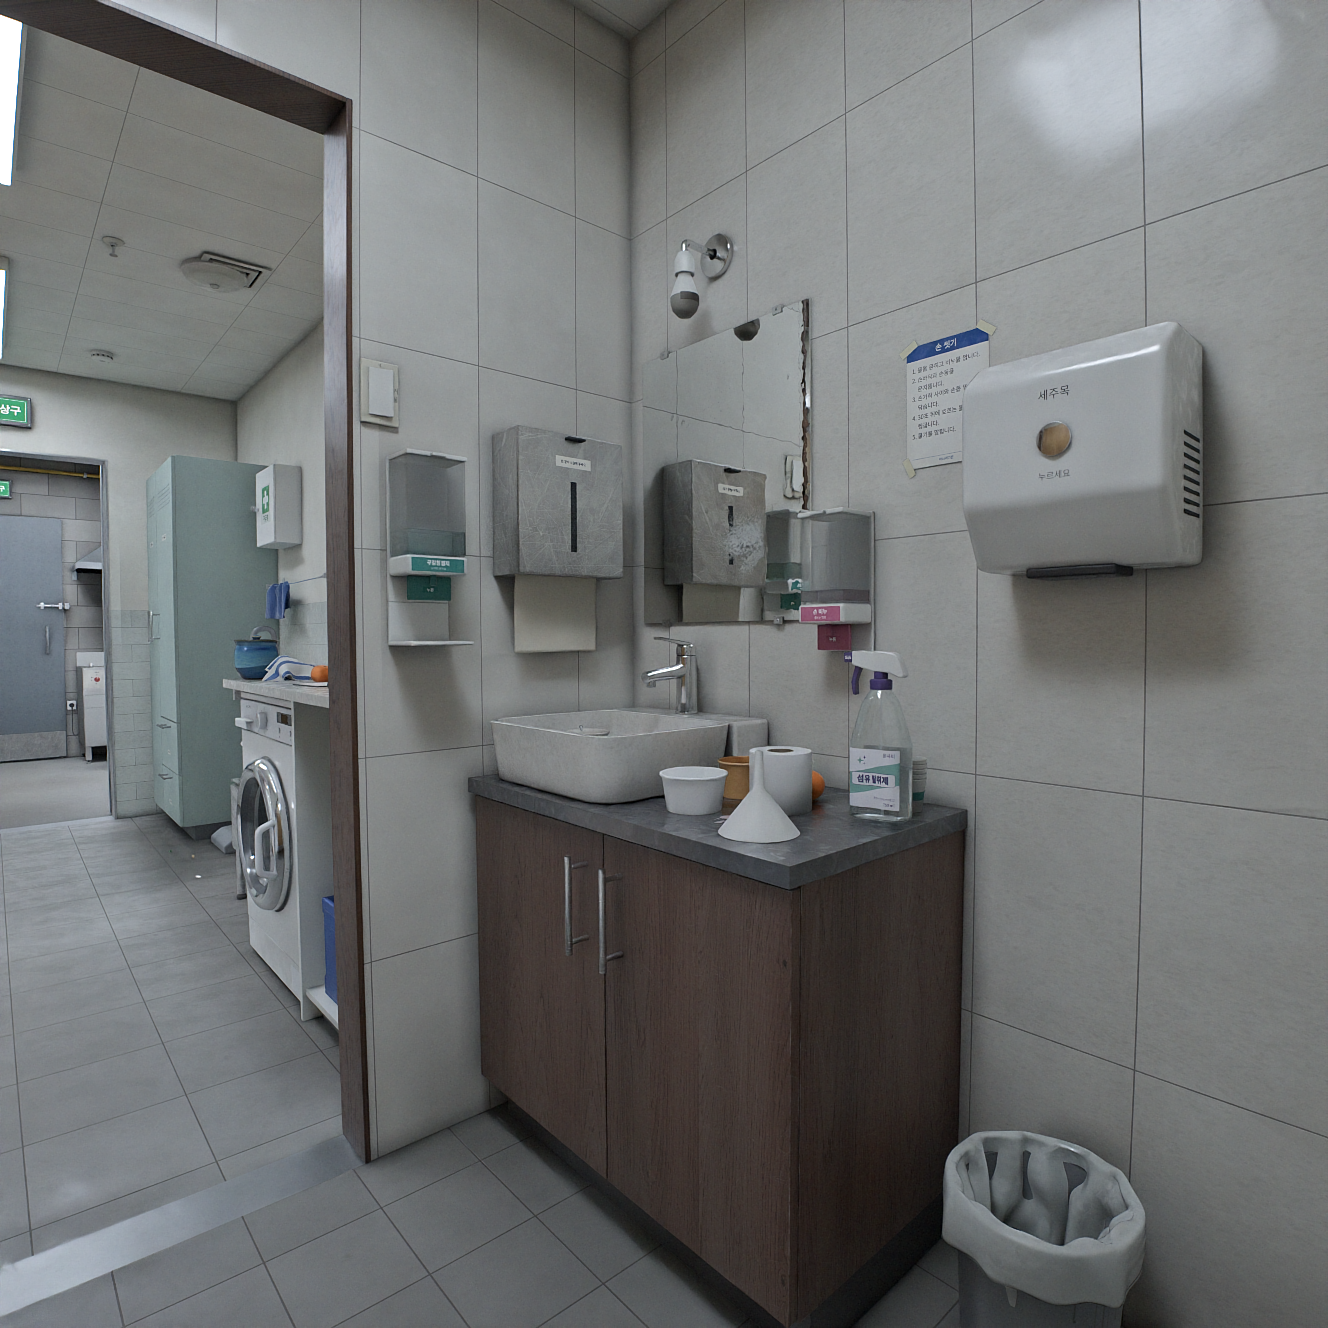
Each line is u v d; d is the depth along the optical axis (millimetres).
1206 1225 1031
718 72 1659
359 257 1461
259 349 3908
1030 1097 1214
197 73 1338
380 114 1478
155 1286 1190
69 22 1206
